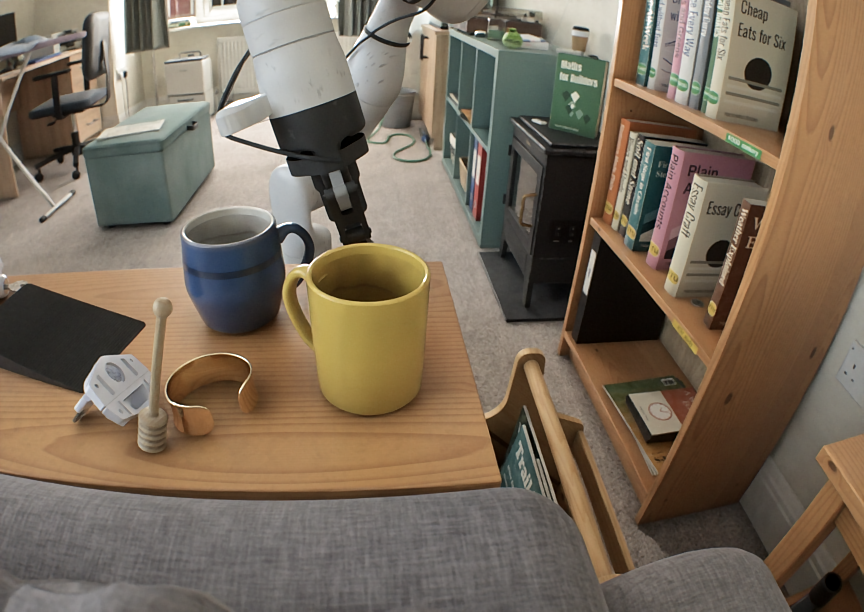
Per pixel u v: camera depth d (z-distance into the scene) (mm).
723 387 793
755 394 819
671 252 1014
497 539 216
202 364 365
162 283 495
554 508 240
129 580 180
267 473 313
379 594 191
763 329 733
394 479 317
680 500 971
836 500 406
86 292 474
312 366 404
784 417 878
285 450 331
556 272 1608
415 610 106
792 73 809
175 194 2084
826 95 526
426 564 205
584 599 195
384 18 619
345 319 314
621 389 1208
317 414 361
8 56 1645
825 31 476
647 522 998
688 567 282
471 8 579
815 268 681
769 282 682
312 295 323
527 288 1627
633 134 1064
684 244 893
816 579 740
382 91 681
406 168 2795
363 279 386
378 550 210
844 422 755
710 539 954
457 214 2291
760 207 727
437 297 499
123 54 3386
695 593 264
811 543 435
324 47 364
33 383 355
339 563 203
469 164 2211
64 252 1866
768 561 499
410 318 327
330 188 382
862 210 632
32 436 309
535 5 2351
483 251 2003
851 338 749
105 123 3444
